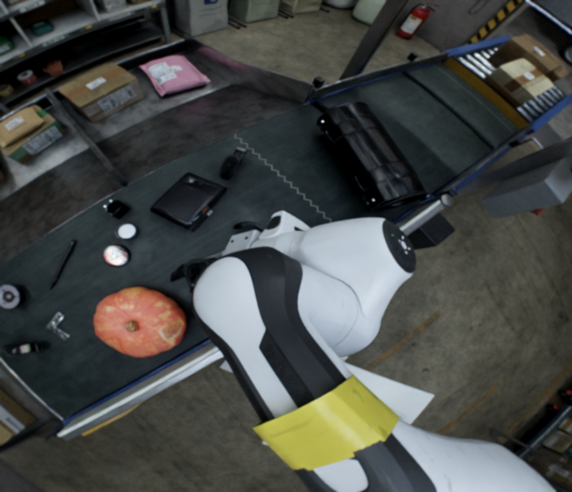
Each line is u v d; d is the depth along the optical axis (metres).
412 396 0.664
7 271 0.547
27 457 1.020
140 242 0.613
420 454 0.101
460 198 1.715
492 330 1.601
